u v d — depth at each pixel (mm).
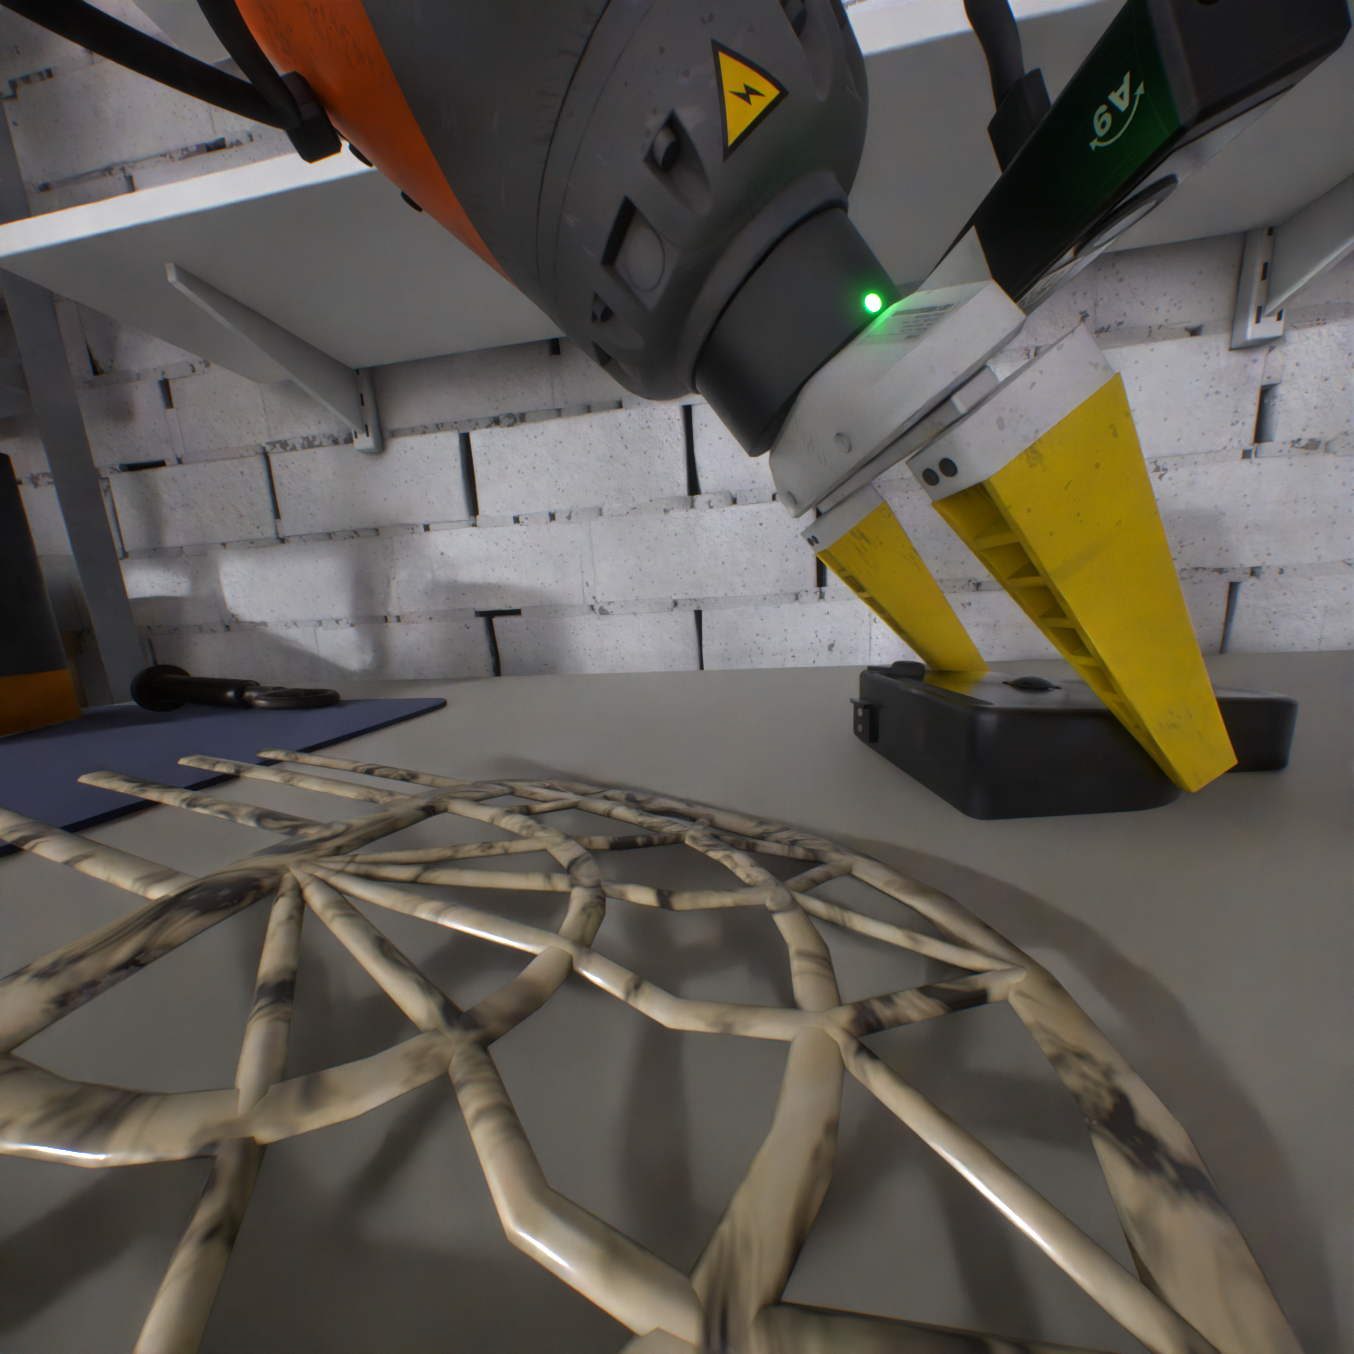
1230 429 390
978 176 295
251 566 558
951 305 94
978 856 106
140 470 558
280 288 360
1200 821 116
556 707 301
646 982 57
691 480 486
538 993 55
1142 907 87
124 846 134
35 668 306
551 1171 50
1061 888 93
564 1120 55
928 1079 58
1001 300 91
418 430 499
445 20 94
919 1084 57
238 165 478
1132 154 87
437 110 107
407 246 326
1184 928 81
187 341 419
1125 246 363
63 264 326
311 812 152
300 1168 52
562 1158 52
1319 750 159
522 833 97
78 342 541
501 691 378
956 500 107
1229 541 405
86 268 330
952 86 242
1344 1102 53
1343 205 313
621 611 498
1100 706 122
